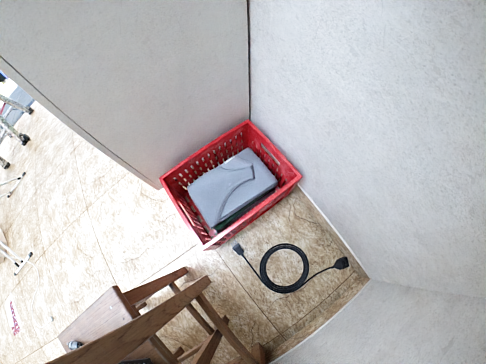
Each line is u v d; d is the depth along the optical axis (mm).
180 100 428
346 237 607
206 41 324
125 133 394
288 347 542
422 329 222
